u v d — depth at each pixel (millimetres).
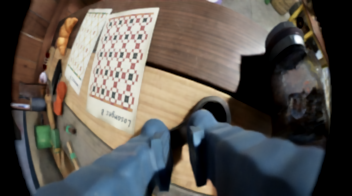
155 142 72
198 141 69
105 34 205
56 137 217
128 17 196
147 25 185
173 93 170
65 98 228
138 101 179
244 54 153
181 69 170
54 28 377
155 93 175
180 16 177
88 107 200
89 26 224
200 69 165
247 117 147
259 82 146
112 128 186
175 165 162
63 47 234
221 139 54
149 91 177
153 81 177
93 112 196
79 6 533
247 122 147
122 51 191
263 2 823
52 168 217
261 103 143
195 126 87
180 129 154
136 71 182
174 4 181
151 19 185
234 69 156
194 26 171
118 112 184
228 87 156
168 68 175
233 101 153
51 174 190
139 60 183
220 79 159
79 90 211
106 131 188
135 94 180
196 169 68
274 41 90
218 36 163
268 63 131
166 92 172
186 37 172
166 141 89
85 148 199
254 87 147
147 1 192
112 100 188
